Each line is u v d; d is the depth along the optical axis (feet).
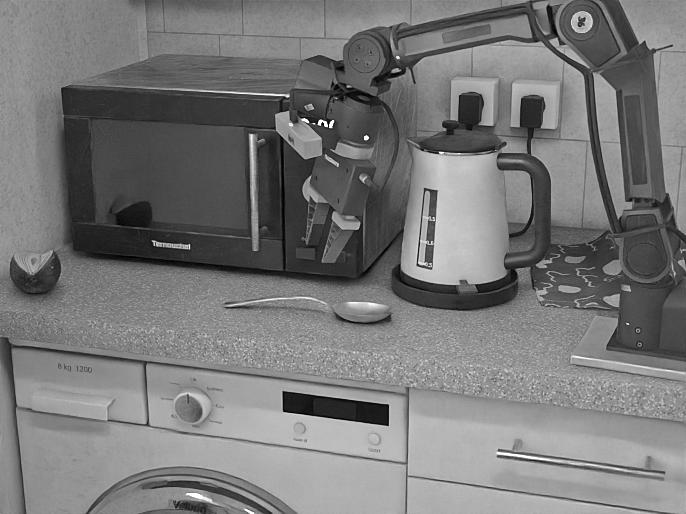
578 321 5.058
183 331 4.964
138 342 5.045
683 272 5.503
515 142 6.349
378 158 5.612
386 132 5.713
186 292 5.429
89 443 5.571
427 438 4.916
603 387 4.474
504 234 5.264
